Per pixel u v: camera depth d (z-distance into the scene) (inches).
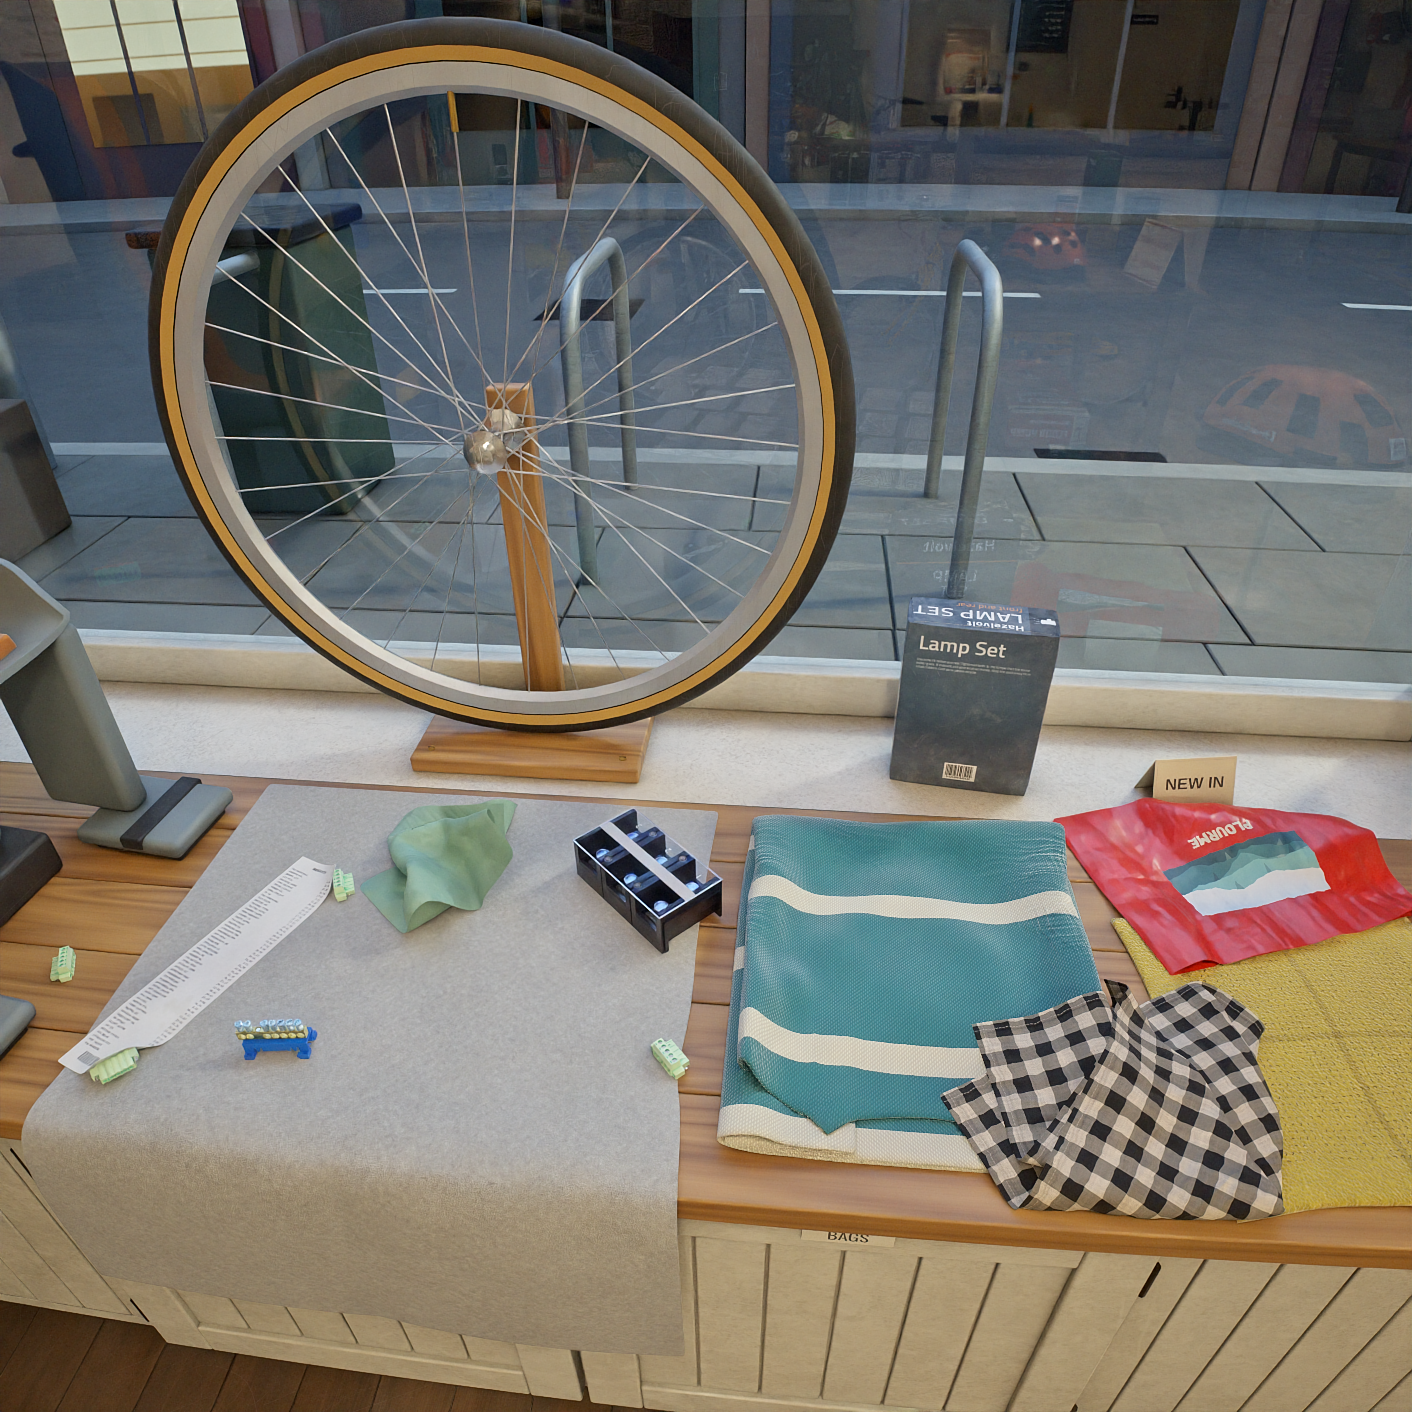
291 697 47.74
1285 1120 27.74
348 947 33.98
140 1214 28.75
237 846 38.42
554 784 41.77
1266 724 43.50
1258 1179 25.26
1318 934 33.30
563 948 33.86
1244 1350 31.41
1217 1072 28.42
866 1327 31.79
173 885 36.86
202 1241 29.19
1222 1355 31.74
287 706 47.08
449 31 28.10
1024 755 39.37
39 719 36.29
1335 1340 30.52
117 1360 41.82
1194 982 31.64
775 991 30.50
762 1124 27.35
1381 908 34.34
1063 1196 25.50
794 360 32.89
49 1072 29.82
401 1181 27.01
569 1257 27.17
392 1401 40.65
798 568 37.05
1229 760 39.15
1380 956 32.74
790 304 31.76
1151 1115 26.86
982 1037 29.84
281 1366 41.77
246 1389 40.96
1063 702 43.98
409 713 46.42
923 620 37.34
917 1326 31.40
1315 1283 28.52
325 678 47.59
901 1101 28.48
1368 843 36.07
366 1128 27.92
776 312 32.21
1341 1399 33.04
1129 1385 33.69
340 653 41.59
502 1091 29.10
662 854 36.40
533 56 28.23
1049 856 34.94
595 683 46.08
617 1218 26.48
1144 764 42.28
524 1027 31.09
